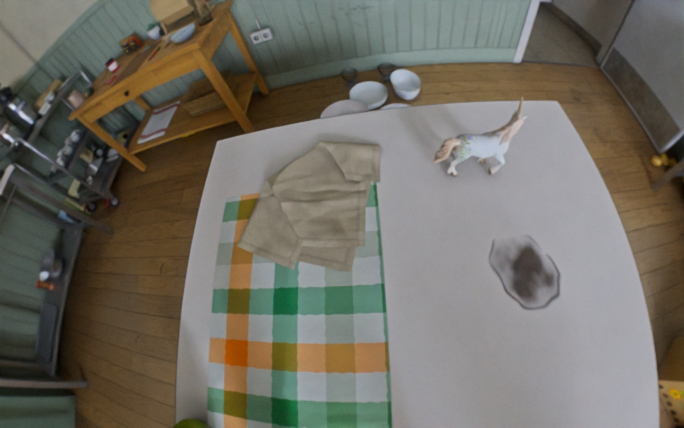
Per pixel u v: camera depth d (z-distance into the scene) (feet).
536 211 1.011
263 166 1.461
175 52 2.931
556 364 0.716
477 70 4.825
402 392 0.831
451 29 4.328
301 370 0.937
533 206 1.025
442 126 1.331
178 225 4.573
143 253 4.484
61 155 4.224
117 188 5.728
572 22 4.998
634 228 2.647
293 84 5.736
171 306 3.831
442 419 0.748
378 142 1.365
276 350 0.992
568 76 4.301
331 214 1.220
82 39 3.550
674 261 2.147
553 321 0.794
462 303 0.931
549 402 0.656
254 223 1.274
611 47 3.657
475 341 0.853
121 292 4.190
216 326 1.091
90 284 4.495
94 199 4.992
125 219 5.078
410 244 1.087
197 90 5.438
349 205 1.221
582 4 4.272
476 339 0.855
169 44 3.253
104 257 4.735
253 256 1.215
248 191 1.403
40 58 3.458
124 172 5.960
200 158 5.283
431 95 4.697
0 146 2.793
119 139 5.875
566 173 1.047
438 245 1.058
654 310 2.033
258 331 1.047
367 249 1.116
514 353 0.790
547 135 1.166
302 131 1.522
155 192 5.185
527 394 0.701
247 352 1.012
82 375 3.487
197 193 4.821
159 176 5.402
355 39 4.719
